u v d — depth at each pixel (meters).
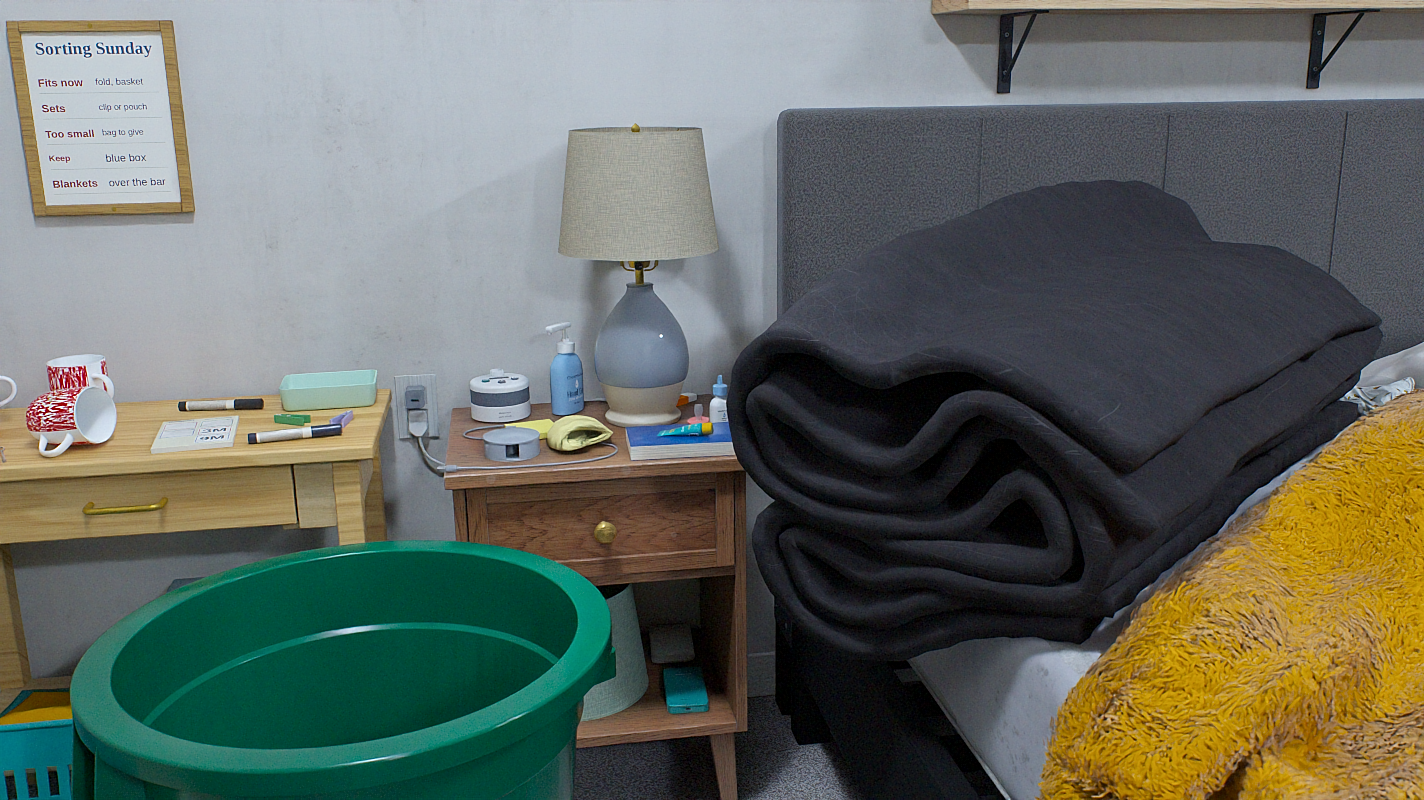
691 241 1.919
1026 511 1.425
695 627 2.343
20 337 2.037
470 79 2.060
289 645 1.679
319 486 1.836
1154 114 2.174
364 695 1.734
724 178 2.174
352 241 2.091
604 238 1.891
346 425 1.916
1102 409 1.262
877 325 1.473
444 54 2.043
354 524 1.854
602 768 2.182
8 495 1.759
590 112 2.107
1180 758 0.998
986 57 2.203
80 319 2.046
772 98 2.155
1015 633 1.386
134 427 1.918
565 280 2.170
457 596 1.715
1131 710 1.065
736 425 1.554
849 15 2.142
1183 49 2.263
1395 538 1.326
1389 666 1.182
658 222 1.887
